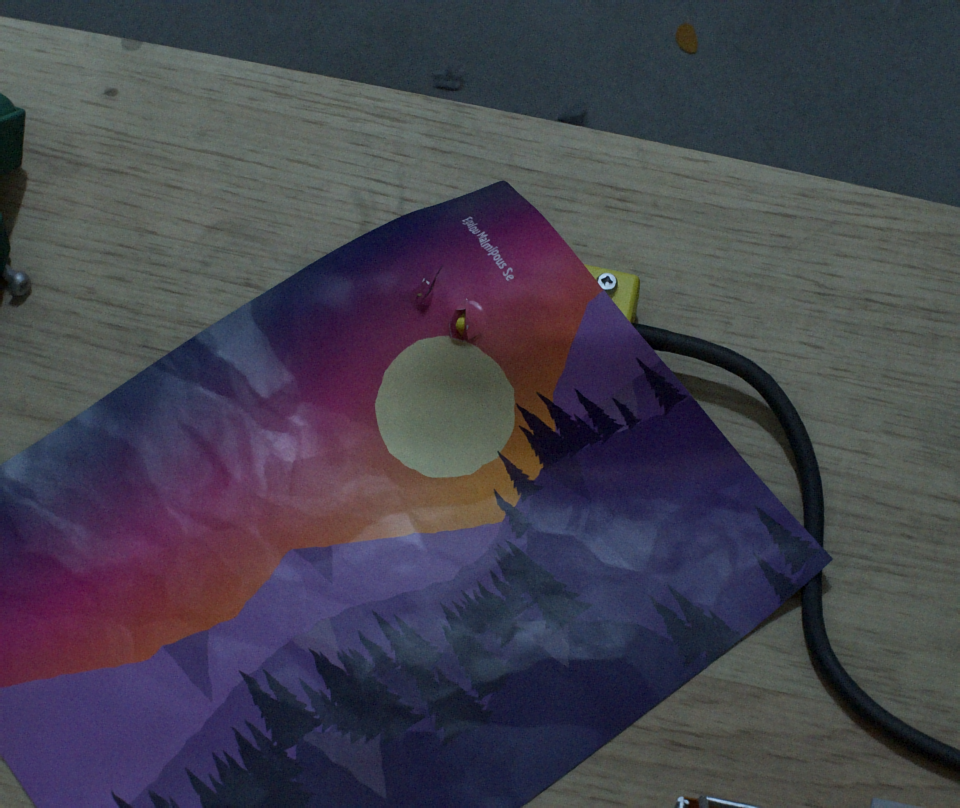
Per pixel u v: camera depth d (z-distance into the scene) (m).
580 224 0.810
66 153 0.825
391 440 0.774
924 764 0.727
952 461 0.770
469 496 0.767
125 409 0.782
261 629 0.749
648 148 0.822
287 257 0.806
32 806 0.725
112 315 0.798
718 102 1.860
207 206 0.815
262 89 0.835
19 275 0.795
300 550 0.760
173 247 0.808
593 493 0.766
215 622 0.750
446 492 0.768
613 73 1.873
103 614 0.751
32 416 0.782
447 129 0.826
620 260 0.803
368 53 1.884
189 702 0.738
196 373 0.787
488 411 0.769
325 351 0.786
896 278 0.799
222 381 0.786
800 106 1.858
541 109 1.859
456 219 0.793
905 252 0.803
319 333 0.788
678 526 0.762
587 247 0.806
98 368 0.789
